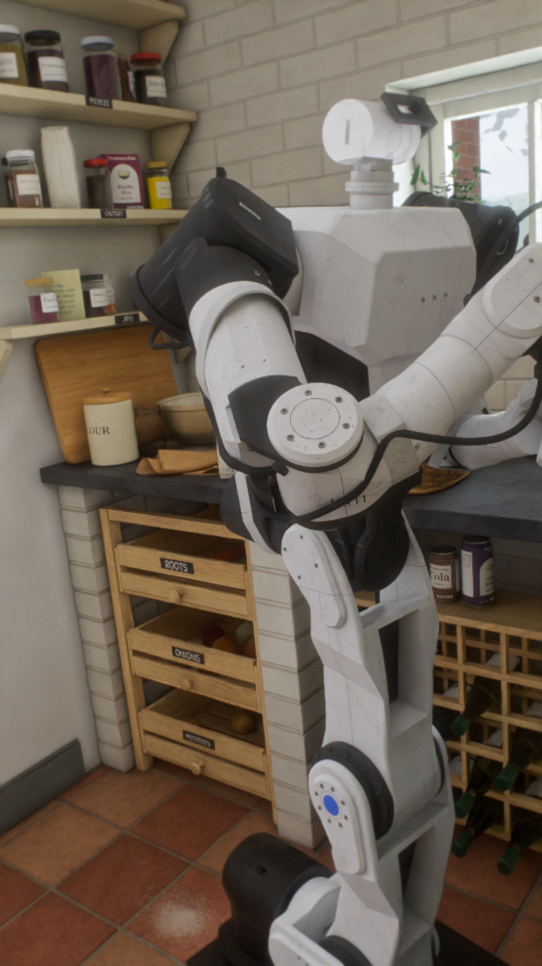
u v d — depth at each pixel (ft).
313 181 7.032
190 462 6.436
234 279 2.531
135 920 5.911
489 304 2.325
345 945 4.067
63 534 7.337
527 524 4.547
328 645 3.558
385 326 2.954
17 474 6.901
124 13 7.040
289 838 6.565
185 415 7.144
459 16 5.989
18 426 6.873
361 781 3.621
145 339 7.833
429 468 5.148
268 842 4.830
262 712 6.554
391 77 6.402
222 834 6.747
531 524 4.533
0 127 6.528
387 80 6.427
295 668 6.062
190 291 2.595
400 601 3.788
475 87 6.461
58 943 5.762
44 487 7.133
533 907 5.700
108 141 7.411
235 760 6.909
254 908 4.573
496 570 6.917
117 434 6.803
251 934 4.641
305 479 2.201
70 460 7.004
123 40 7.462
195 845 6.637
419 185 6.928
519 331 2.312
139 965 5.512
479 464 3.781
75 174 6.610
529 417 2.260
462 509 4.829
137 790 7.427
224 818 6.939
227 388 2.363
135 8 6.939
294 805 6.431
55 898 6.195
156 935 5.757
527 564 6.737
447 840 3.968
